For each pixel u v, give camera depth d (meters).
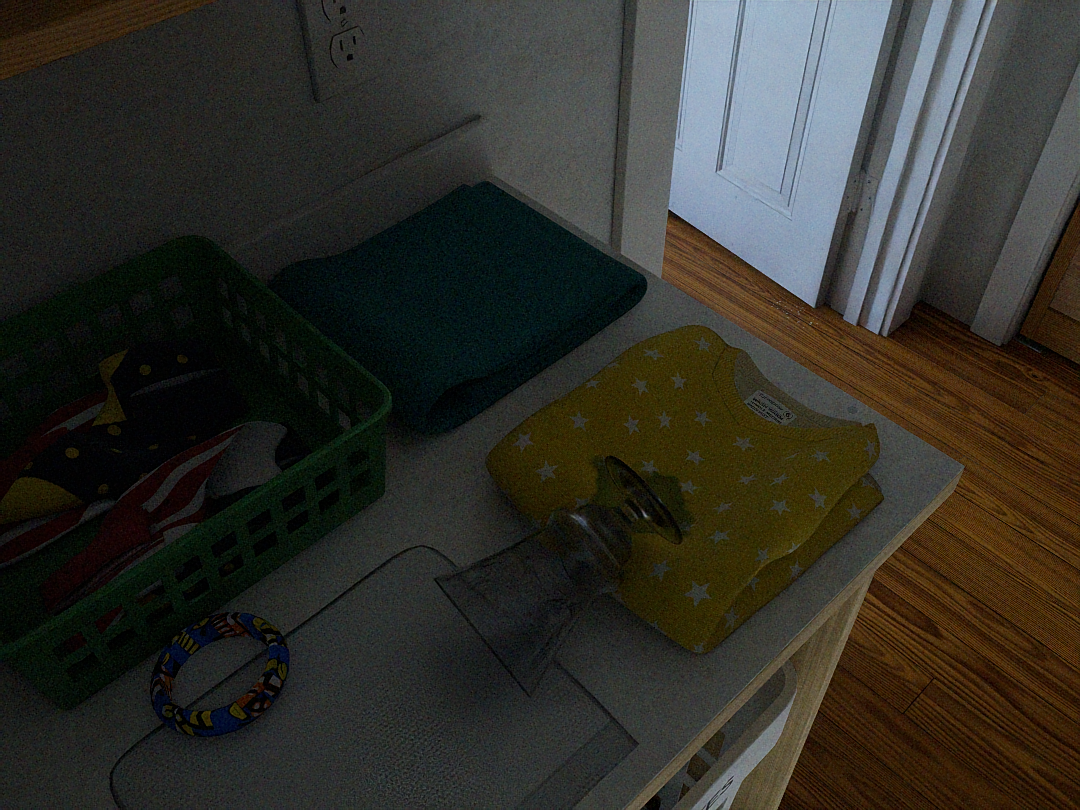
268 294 0.735
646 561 0.655
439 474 0.750
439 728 0.609
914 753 1.540
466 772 0.594
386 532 0.715
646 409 0.748
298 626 0.664
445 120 0.942
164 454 0.728
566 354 0.830
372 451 0.680
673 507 0.701
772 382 0.812
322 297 0.814
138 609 0.604
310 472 0.642
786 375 0.817
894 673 1.630
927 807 1.485
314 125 0.841
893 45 1.797
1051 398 2.036
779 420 0.769
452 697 0.623
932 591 1.733
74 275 0.761
